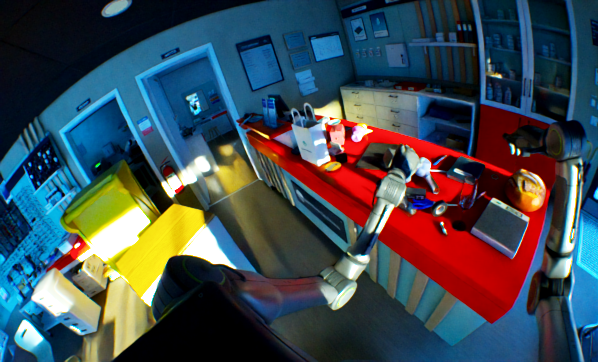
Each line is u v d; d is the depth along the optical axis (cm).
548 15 46.6
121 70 171.4
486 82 138.4
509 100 117.7
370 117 292.2
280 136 172.6
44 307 91.8
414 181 92.7
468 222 63.6
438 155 102.9
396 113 245.3
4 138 70.9
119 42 136.5
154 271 104.8
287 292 38.1
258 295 30.6
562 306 11.3
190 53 206.1
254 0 205.5
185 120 566.7
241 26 221.2
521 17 62.9
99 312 157.9
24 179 122.4
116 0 70.3
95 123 373.6
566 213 16.6
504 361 52.7
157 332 13.1
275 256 194.0
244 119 216.2
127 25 115.0
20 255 124.4
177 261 24.9
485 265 47.8
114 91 175.5
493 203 60.1
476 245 54.9
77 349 107.0
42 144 130.3
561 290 14.4
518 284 36.3
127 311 163.1
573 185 15.0
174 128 285.7
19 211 115.4
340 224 128.5
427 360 82.1
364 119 306.0
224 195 317.0
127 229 165.6
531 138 27.3
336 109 339.6
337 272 56.5
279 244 205.7
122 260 120.6
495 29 107.6
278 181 212.8
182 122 564.3
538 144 25.0
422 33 183.1
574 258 61.8
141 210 170.4
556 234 18.9
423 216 74.7
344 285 51.7
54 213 164.3
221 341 12.1
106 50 132.3
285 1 229.3
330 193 114.8
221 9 197.5
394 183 55.5
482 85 132.9
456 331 63.3
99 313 157.0
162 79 485.7
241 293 28.7
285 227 223.7
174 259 25.2
